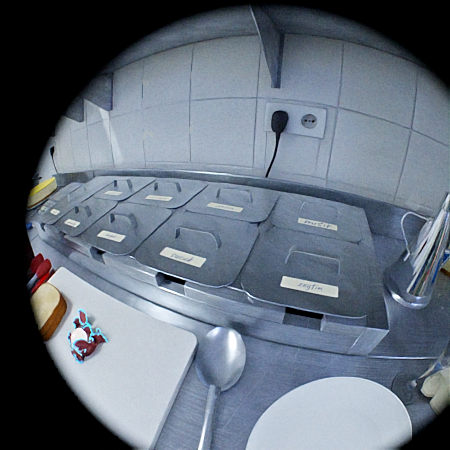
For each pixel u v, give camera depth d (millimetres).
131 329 259
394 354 267
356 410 196
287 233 374
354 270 309
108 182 566
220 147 566
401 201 519
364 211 484
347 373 249
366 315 248
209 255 316
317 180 558
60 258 368
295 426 184
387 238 532
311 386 220
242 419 195
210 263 302
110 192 497
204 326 303
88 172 676
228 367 250
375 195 535
